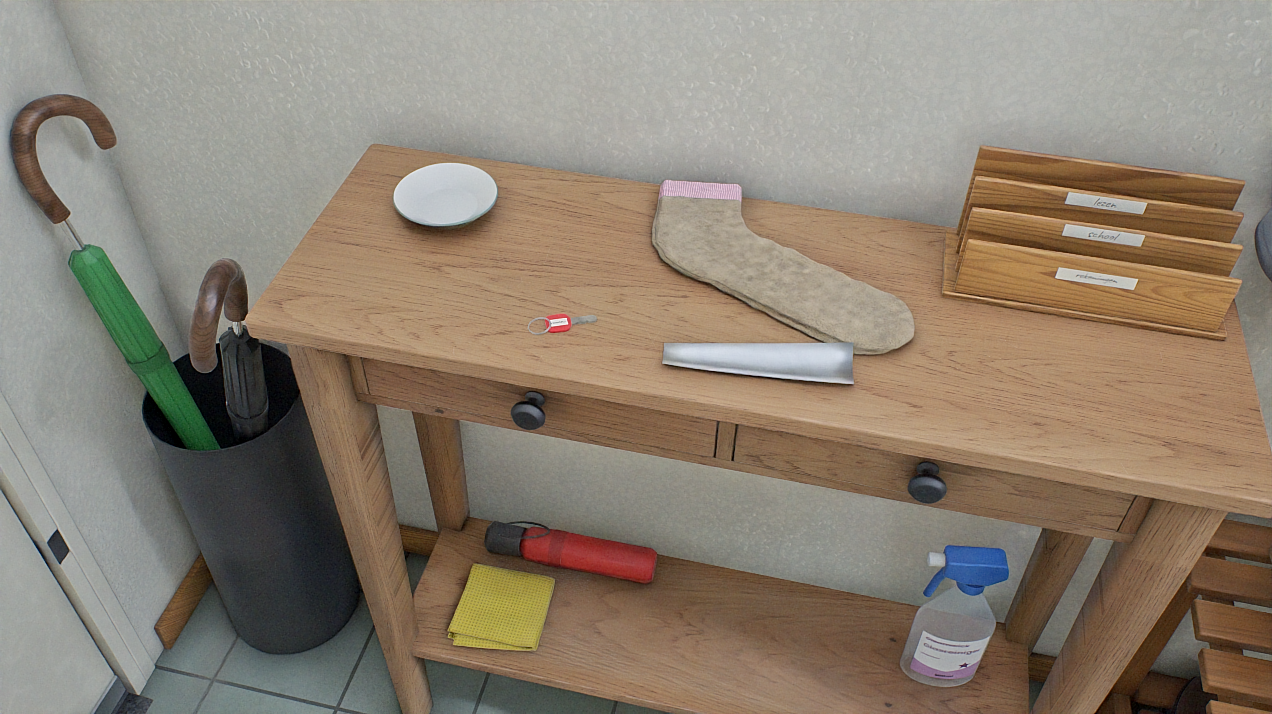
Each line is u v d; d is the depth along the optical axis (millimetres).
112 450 1490
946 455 942
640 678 1457
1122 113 1043
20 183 1239
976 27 1018
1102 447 934
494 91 1188
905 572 1591
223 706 1636
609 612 1528
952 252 1107
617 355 1007
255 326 1035
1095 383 988
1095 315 1043
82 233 1356
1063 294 1036
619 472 1584
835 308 1034
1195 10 963
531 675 1459
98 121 1263
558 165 1236
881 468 1028
